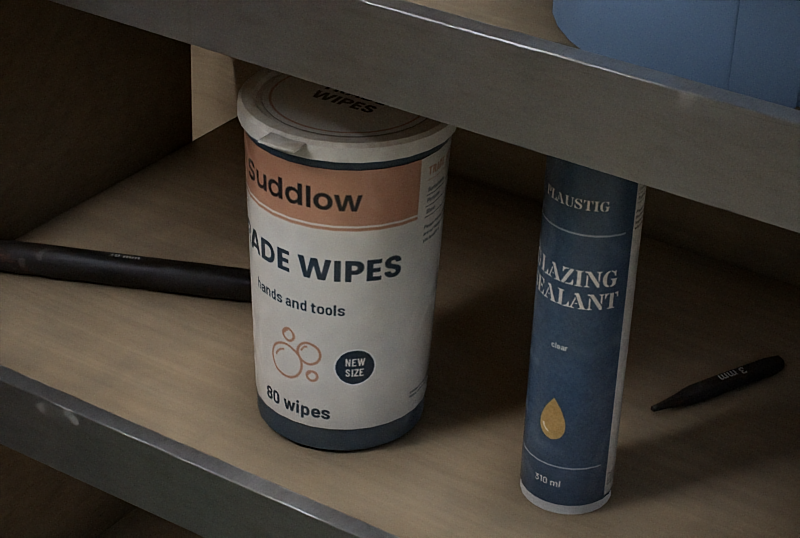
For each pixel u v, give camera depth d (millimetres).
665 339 1178
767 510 1027
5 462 1319
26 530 1364
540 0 900
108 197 1312
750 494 1039
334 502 1018
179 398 1099
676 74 811
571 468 1002
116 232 1269
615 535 1003
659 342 1174
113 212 1293
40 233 1263
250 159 997
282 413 1056
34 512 1365
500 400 1111
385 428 1057
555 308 961
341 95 1006
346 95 1006
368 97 829
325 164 962
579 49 773
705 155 747
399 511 1013
